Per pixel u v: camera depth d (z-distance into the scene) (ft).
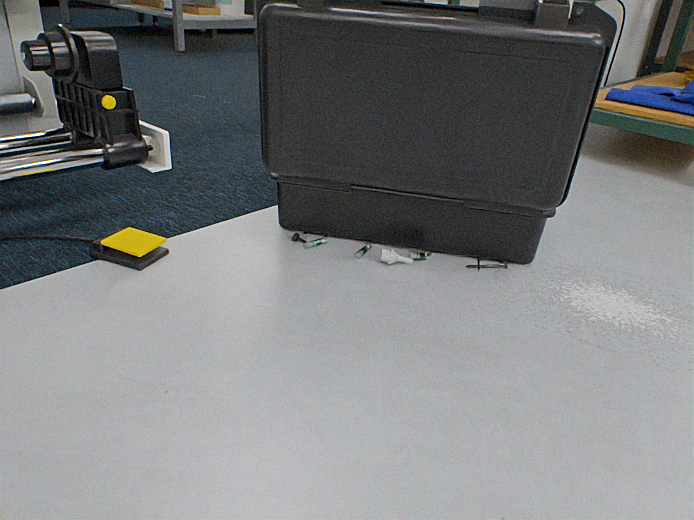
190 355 2.506
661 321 3.066
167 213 3.878
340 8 2.764
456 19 2.681
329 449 2.073
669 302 3.264
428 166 3.040
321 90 2.934
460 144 2.940
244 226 3.779
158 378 2.354
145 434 2.073
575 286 3.352
